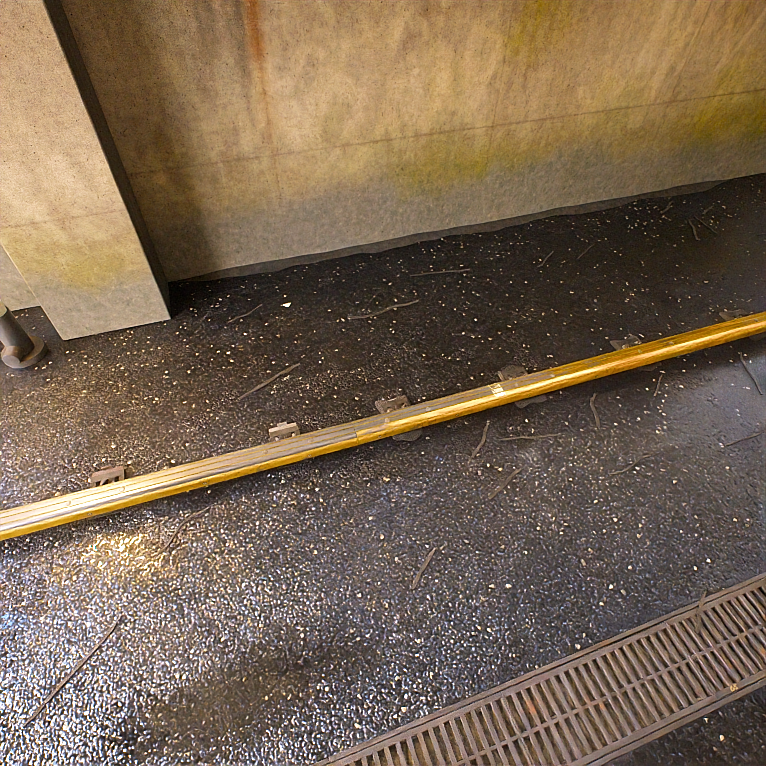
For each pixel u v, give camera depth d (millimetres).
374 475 1977
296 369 2354
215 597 1658
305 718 1437
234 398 2231
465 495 1923
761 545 1804
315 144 2505
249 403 2213
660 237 3158
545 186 3175
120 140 2209
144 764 1362
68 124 1830
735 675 1525
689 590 1694
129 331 2513
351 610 1636
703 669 1548
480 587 1691
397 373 2346
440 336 2519
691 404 2243
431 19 2276
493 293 2757
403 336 2516
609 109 2926
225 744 1394
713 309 2690
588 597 1674
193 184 2447
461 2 2267
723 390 2302
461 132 2720
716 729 1433
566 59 2622
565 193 3270
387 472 1986
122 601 1645
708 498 1928
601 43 2623
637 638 1591
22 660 1526
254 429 2118
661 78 2893
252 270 2857
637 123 3063
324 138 2499
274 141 2429
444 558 1757
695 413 2209
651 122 3092
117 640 1567
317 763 1369
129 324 2513
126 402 2207
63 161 1909
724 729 1433
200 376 2316
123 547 1768
